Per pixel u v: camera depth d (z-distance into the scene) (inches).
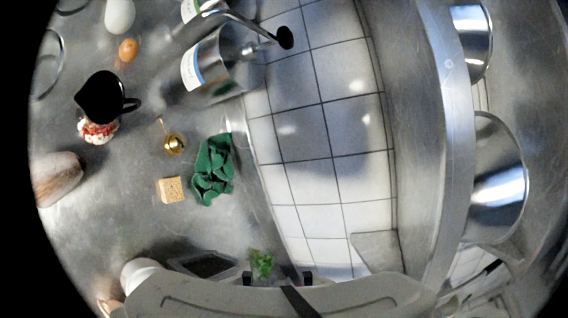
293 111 18.34
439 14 3.83
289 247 22.19
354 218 18.67
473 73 6.69
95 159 4.65
